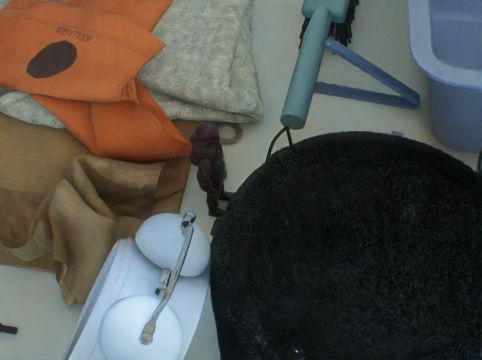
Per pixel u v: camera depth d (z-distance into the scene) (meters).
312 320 0.489
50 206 0.629
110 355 0.480
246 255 0.527
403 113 0.769
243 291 0.513
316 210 0.535
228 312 0.504
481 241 0.526
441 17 0.849
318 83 0.786
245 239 0.534
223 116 0.751
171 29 0.772
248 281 0.518
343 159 0.573
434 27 0.839
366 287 0.496
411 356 0.475
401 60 0.815
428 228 0.524
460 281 0.502
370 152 0.574
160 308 0.473
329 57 0.817
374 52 0.822
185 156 0.731
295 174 0.560
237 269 0.518
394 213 0.528
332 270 0.505
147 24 0.758
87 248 0.626
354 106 0.775
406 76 0.800
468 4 0.843
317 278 0.503
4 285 0.653
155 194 0.693
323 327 0.484
